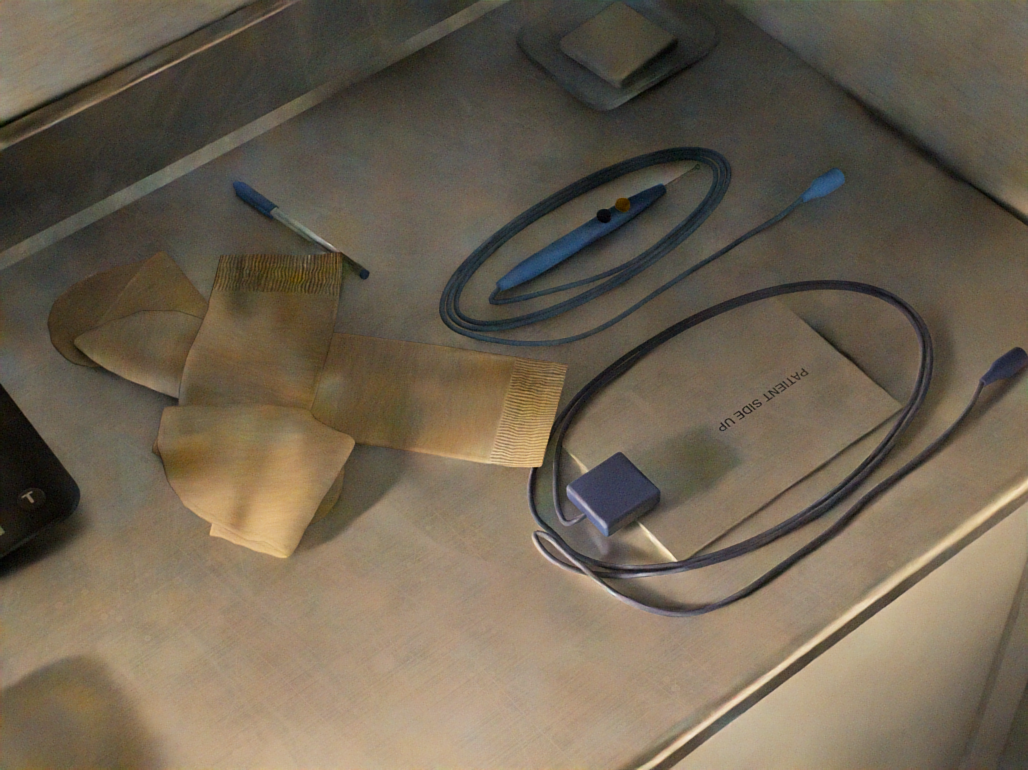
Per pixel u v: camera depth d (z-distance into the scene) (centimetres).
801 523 114.4
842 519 114.3
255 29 133.5
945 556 114.9
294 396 121.8
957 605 138.3
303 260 130.6
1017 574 143.1
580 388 122.4
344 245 131.8
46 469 118.0
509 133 138.4
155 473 119.6
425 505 116.9
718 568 112.9
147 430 121.9
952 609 138.2
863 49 136.5
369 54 142.8
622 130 138.0
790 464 117.3
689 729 106.4
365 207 134.1
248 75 135.9
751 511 115.1
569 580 112.9
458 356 124.4
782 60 142.0
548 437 119.1
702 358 123.2
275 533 114.6
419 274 129.7
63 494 116.7
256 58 135.4
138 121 132.0
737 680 108.0
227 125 137.9
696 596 111.7
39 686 110.0
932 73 131.2
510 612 111.6
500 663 109.4
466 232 132.0
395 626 111.4
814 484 116.6
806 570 112.5
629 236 131.0
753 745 128.8
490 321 126.0
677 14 144.9
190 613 112.7
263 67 136.4
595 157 136.3
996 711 163.6
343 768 105.5
